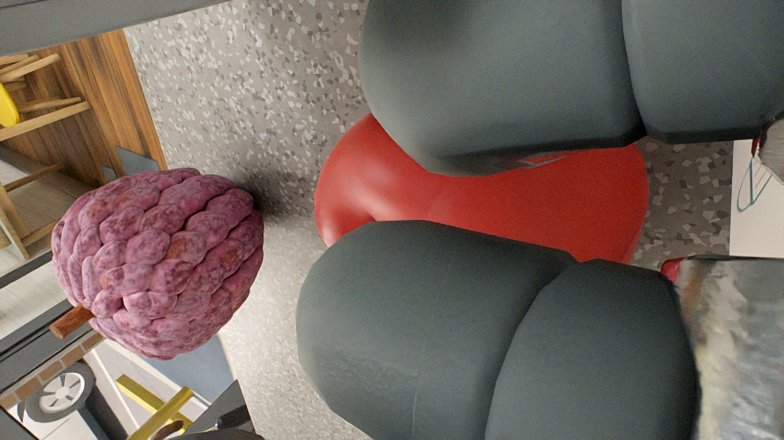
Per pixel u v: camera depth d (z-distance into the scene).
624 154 0.104
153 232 0.179
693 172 0.130
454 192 0.090
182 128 0.246
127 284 0.174
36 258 1.890
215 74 0.211
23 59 2.174
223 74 0.209
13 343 1.713
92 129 2.252
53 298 1.917
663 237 0.144
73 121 2.312
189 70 0.219
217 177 0.224
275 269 0.269
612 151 0.100
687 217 0.137
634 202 0.101
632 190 0.101
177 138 0.253
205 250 0.190
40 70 2.222
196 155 0.252
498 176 0.090
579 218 0.090
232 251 0.201
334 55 0.173
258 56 0.192
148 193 0.189
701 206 0.133
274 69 0.191
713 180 0.129
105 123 2.157
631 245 0.103
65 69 2.098
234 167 0.240
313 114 0.193
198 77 0.219
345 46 0.168
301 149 0.207
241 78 0.204
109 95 2.017
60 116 2.054
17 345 1.724
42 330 1.780
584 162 0.096
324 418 0.338
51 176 2.687
